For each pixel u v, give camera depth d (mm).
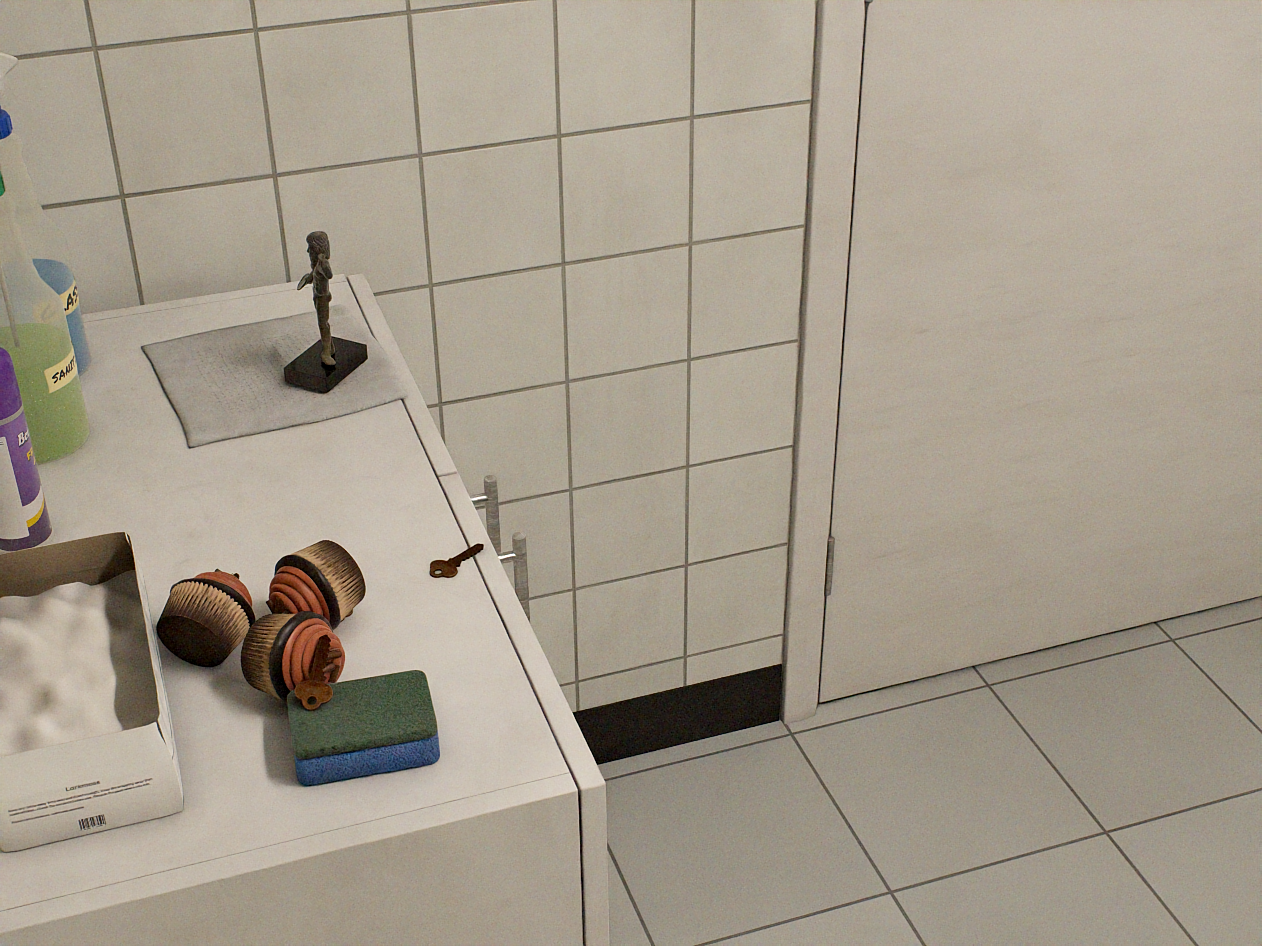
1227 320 2246
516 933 1161
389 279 1809
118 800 1071
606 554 2103
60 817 1064
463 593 1288
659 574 2148
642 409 2006
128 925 1042
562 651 2162
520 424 1961
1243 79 2048
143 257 1707
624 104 1793
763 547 2182
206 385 1549
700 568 2165
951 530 2280
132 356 1602
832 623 2297
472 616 1264
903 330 2076
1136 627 2518
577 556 2089
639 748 2292
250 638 1166
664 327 1956
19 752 1105
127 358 1599
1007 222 2043
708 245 1918
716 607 2209
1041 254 2085
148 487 1414
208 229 1714
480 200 1796
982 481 2252
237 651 1232
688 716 2291
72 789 1056
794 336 2024
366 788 1112
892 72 1883
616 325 1933
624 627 2175
